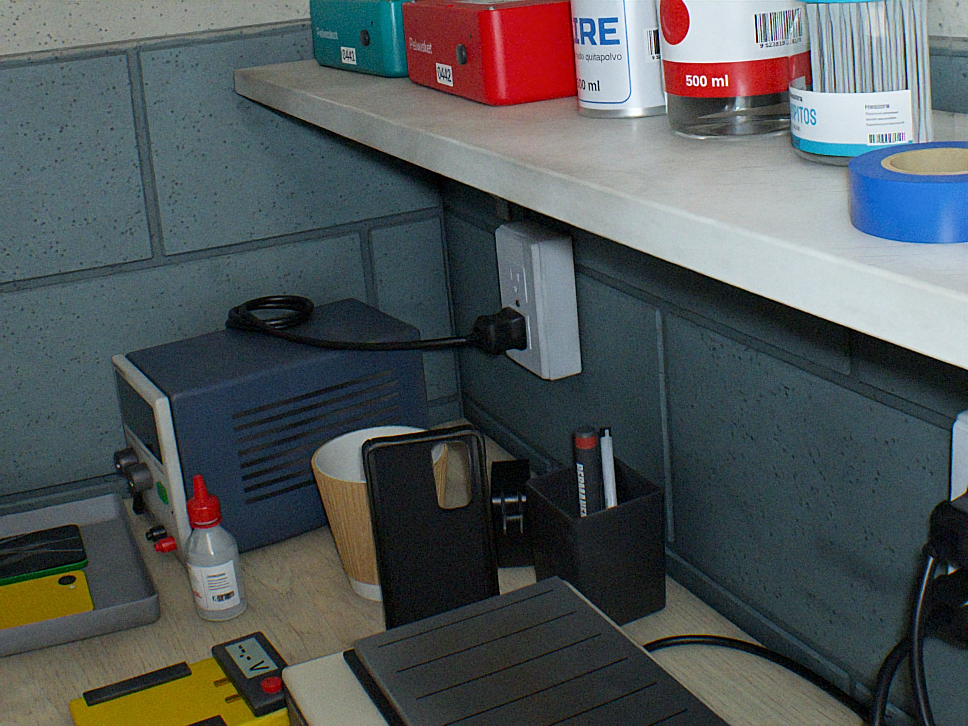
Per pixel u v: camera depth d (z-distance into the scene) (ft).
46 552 2.950
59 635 2.549
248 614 2.701
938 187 1.124
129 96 3.356
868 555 2.094
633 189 1.502
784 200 1.370
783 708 2.172
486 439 3.673
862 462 2.093
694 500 2.644
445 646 2.109
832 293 1.136
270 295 3.569
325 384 3.102
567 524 2.490
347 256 3.676
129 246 3.373
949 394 1.875
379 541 2.491
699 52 1.738
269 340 3.245
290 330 3.321
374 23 2.896
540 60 2.294
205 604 2.659
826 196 1.368
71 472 3.306
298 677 2.103
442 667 2.039
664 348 2.720
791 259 1.191
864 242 1.166
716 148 1.709
